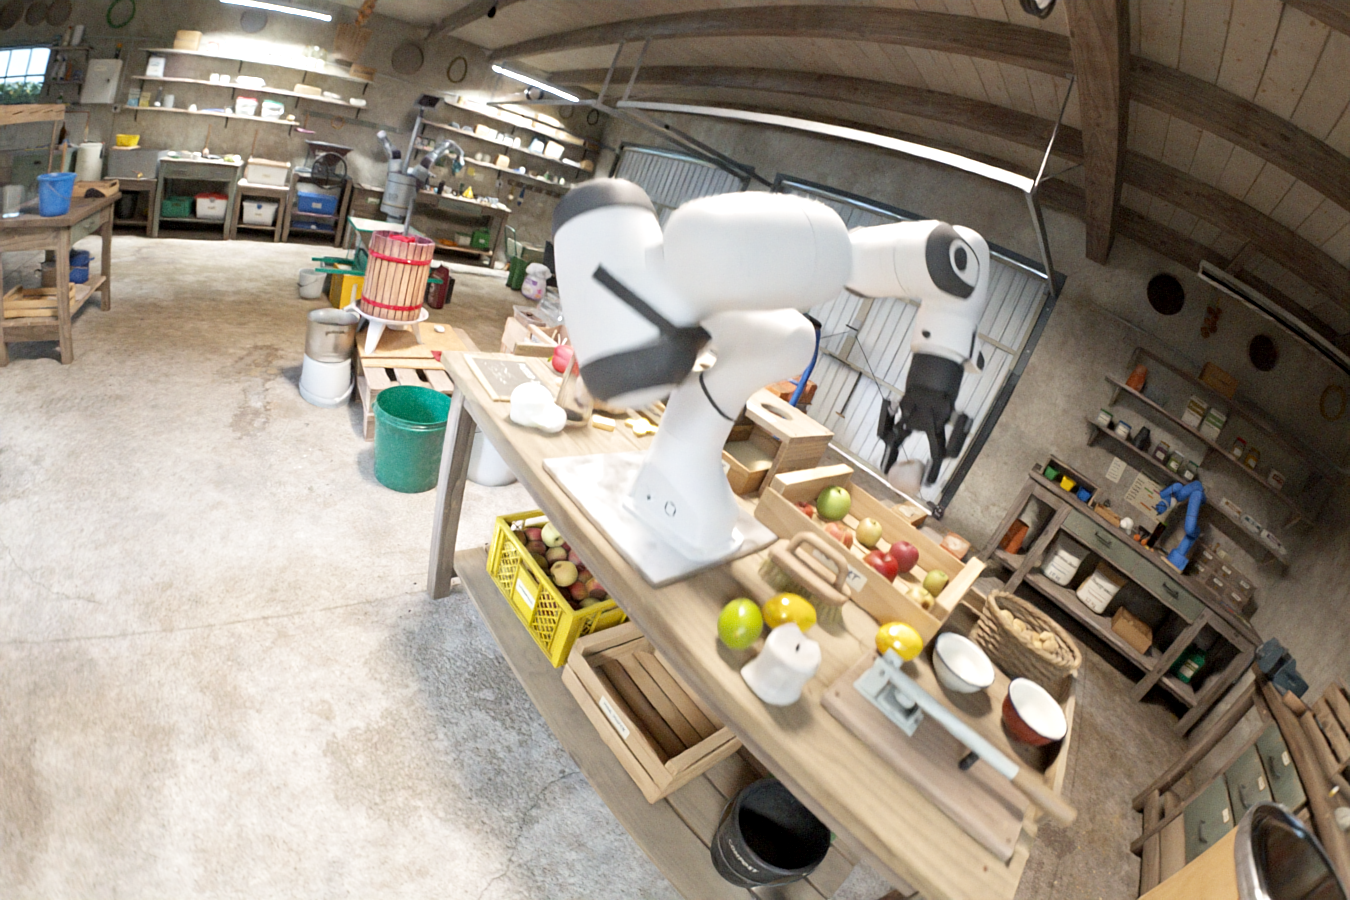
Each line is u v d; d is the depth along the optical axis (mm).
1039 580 2720
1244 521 1920
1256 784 673
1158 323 2436
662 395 445
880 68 2492
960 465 3568
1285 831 273
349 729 939
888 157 3763
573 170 6547
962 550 1958
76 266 1351
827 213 414
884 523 1059
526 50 4178
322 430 1910
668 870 815
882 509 1063
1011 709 591
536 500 928
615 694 1204
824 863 905
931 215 3570
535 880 808
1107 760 1599
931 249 514
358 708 1000
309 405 2022
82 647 632
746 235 369
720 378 717
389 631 1249
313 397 2020
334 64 3783
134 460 1203
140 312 1972
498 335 3840
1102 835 1177
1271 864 221
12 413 903
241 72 3145
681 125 5417
